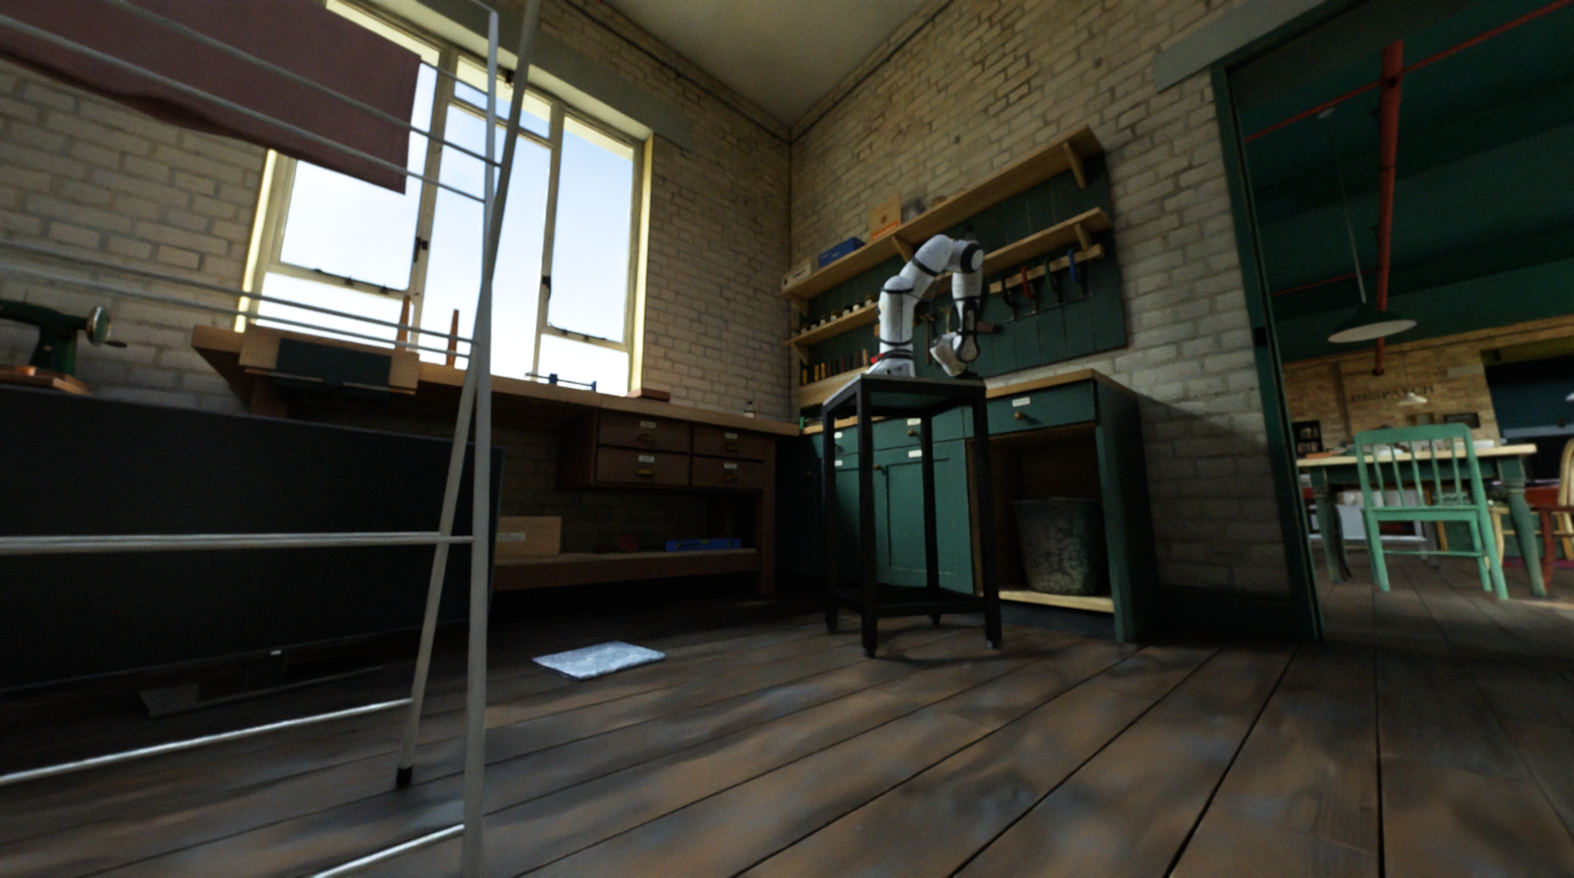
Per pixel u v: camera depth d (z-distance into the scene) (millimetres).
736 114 3634
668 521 2892
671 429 2280
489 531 1547
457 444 660
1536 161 4352
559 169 2863
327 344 1417
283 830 600
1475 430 8113
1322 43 1760
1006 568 2060
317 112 643
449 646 1477
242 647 1092
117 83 541
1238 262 1763
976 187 2365
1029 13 2486
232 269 1859
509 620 1861
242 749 812
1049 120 2348
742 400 3351
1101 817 628
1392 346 8880
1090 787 699
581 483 2108
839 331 3216
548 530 1977
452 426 2253
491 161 619
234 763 765
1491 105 3756
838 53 3354
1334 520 4051
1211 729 894
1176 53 1964
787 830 601
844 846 572
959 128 2737
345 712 648
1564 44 3285
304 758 781
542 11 2765
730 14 3096
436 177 2442
